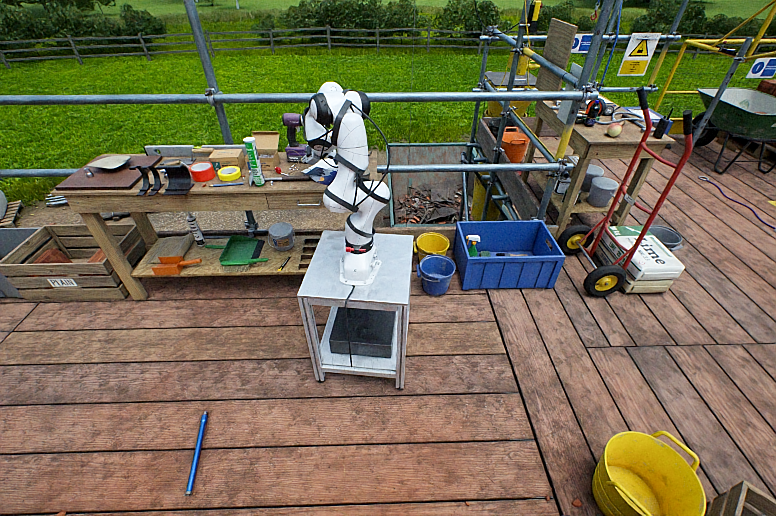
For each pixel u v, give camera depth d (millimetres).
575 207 2768
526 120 4292
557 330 2136
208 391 1840
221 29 27139
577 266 2579
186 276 2262
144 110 12606
